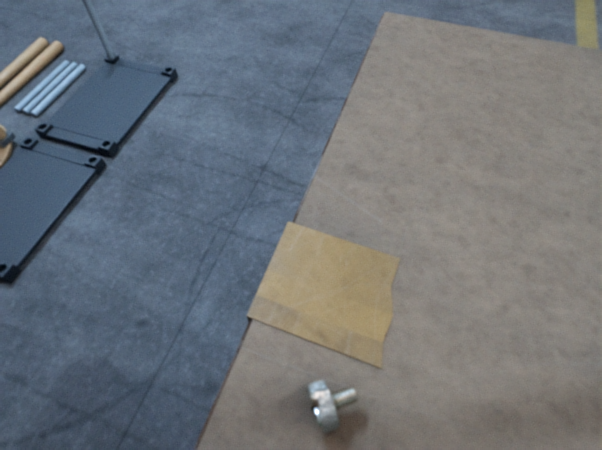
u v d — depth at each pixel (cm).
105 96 134.2
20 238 104.3
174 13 165.5
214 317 94.9
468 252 18.1
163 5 168.8
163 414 83.6
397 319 16.4
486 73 24.9
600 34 155.6
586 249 18.1
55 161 118.6
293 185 116.2
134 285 99.5
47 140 126.6
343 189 20.1
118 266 102.4
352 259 17.9
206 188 115.8
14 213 108.6
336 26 159.7
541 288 17.1
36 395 85.8
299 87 139.7
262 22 161.5
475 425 14.3
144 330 93.3
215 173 118.9
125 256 103.9
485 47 26.4
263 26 160.0
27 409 84.3
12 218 107.7
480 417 14.4
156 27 160.1
